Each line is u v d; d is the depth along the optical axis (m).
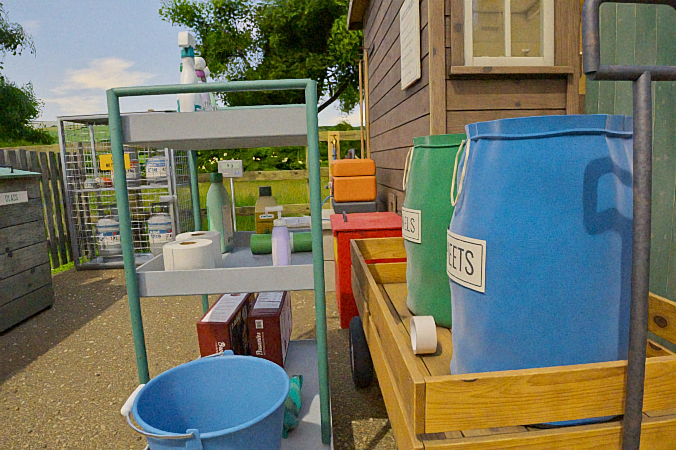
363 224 1.950
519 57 1.643
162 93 0.852
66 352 1.860
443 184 1.164
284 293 1.472
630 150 0.708
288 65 15.881
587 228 0.670
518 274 0.706
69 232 3.533
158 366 1.715
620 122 0.684
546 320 0.698
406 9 1.943
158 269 1.086
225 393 0.908
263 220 1.363
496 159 0.738
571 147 0.672
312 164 0.881
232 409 0.909
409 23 1.900
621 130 0.692
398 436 0.720
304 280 0.943
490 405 0.588
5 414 1.366
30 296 2.277
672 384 0.599
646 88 0.509
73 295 2.735
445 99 1.639
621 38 1.370
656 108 1.209
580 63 3.749
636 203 0.528
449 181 1.154
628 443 0.552
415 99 1.967
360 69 3.624
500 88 1.658
